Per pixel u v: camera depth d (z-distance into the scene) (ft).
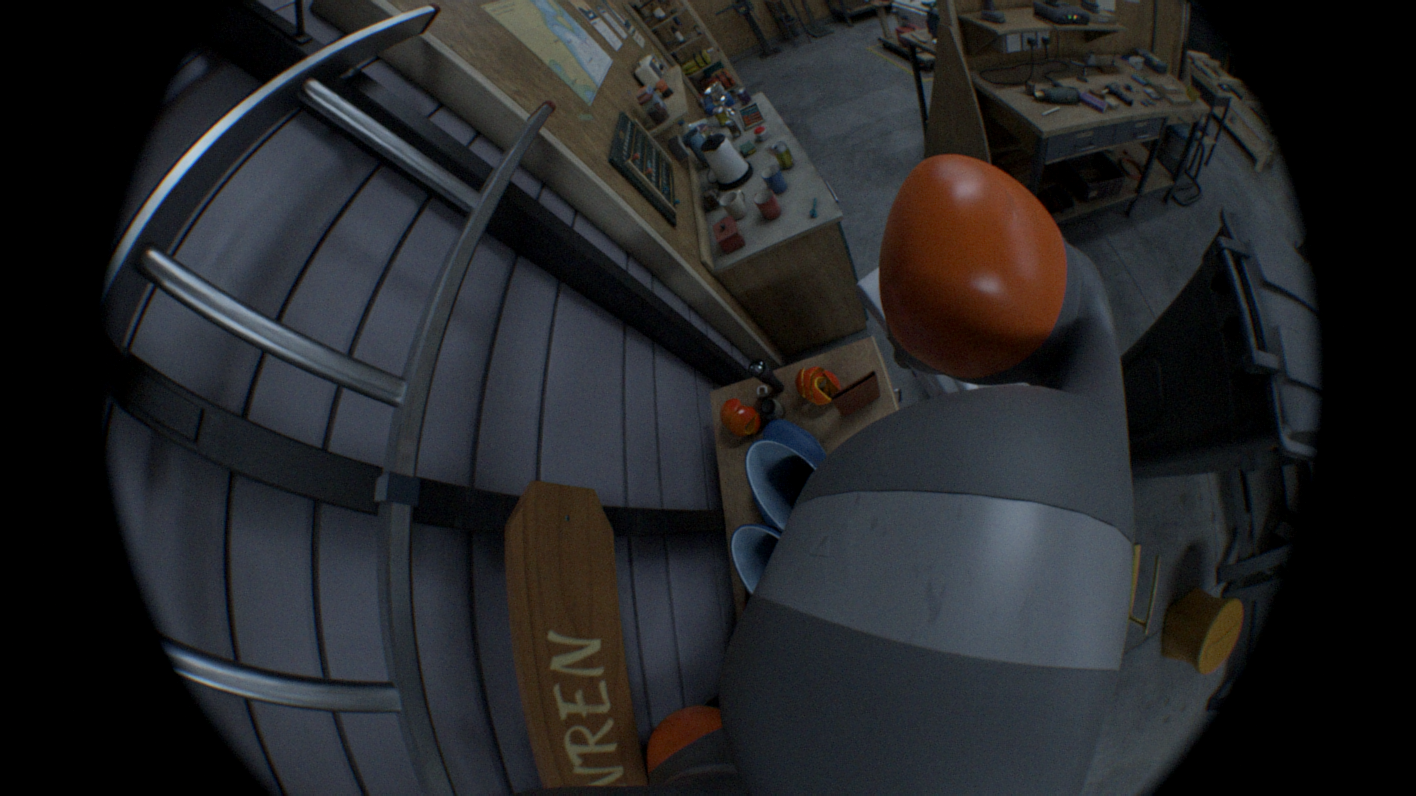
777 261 4.136
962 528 0.173
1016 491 0.165
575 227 2.587
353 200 0.973
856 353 2.488
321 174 0.751
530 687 0.797
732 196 4.145
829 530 0.256
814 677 0.164
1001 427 0.204
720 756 0.624
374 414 0.971
